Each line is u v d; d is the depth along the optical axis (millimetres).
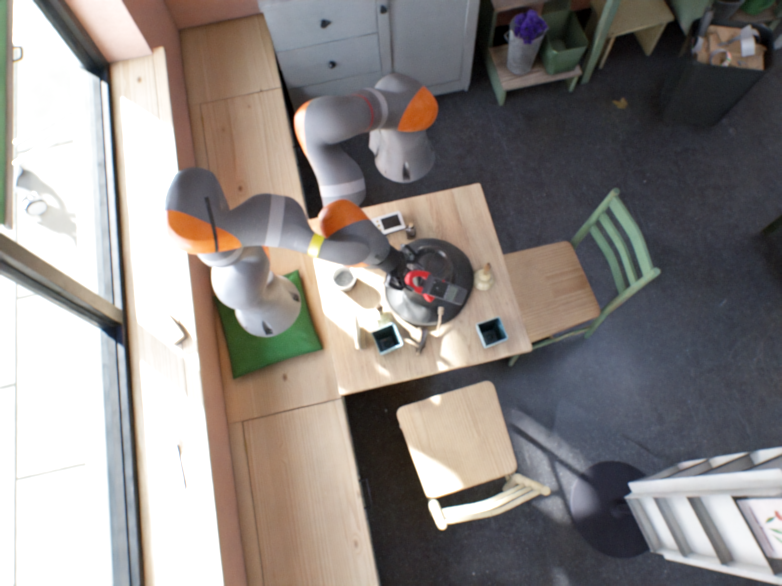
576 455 2708
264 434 2344
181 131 2685
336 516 2230
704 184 3173
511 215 3144
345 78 3080
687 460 2685
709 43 2919
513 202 3171
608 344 2883
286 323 2166
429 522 2628
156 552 1815
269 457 2313
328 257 1536
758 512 1308
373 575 2156
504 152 3281
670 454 2696
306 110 1738
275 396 2396
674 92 3117
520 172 3234
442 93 3427
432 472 2274
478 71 3481
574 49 3057
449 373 2858
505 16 3533
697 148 3252
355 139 3342
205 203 1449
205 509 1854
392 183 3235
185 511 1854
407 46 2977
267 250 1883
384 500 2666
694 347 2865
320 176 1785
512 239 3095
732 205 3124
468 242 2291
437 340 2158
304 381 2413
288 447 2324
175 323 2040
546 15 3150
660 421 2749
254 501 2258
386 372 2123
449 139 3322
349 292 2234
